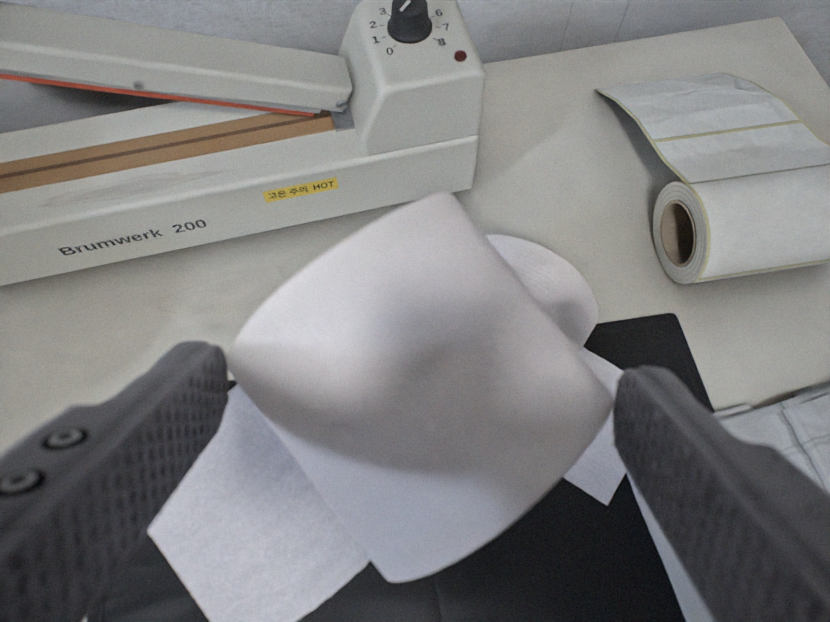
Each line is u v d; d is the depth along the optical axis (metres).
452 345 0.139
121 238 0.365
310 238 0.401
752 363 0.360
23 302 0.381
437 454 0.133
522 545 0.316
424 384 0.135
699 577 0.108
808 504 0.095
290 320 0.138
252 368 0.151
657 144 0.379
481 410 0.136
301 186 0.362
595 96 0.454
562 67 0.467
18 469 0.094
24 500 0.086
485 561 0.312
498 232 0.402
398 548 0.144
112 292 0.384
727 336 0.368
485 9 0.451
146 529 0.117
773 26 0.485
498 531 0.132
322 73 0.335
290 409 0.148
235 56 0.316
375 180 0.375
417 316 0.139
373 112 0.328
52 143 0.363
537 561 0.312
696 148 0.375
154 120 0.370
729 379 0.356
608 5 0.472
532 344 0.150
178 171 0.353
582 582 0.308
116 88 0.309
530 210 0.409
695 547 0.111
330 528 0.201
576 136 0.437
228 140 0.361
